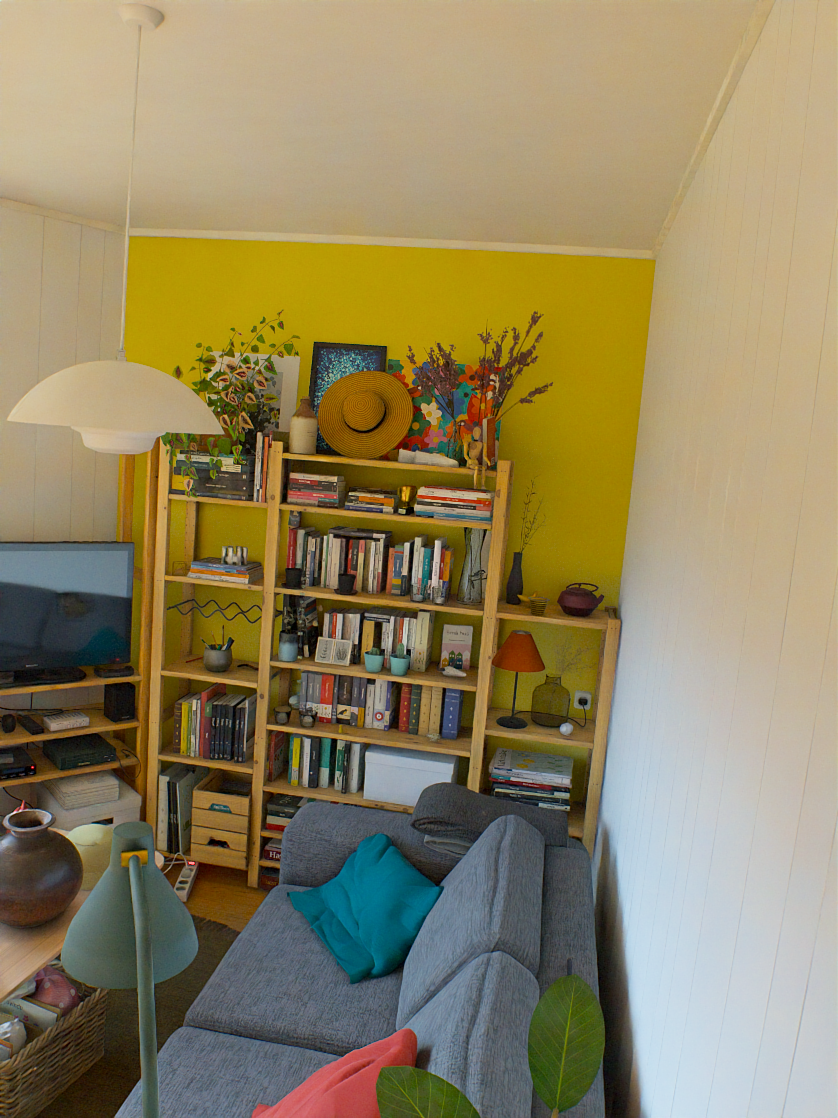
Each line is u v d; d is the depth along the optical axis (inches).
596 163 90.89
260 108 82.78
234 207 121.78
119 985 36.31
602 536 133.64
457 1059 59.26
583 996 28.63
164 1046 77.33
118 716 134.59
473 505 125.26
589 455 132.50
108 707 135.55
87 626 131.20
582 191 101.20
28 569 124.96
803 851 32.38
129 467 139.61
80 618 130.40
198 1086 71.64
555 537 134.84
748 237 56.07
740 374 54.68
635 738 92.14
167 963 37.39
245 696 140.70
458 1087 56.68
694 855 53.24
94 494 143.09
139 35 64.60
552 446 133.25
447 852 105.49
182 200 119.86
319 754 135.24
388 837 106.17
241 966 89.09
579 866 96.27
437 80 73.11
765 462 45.53
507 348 132.59
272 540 129.35
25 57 73.74
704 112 74.69
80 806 130.42
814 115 41.37
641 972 69.05
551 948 79.63
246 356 129.83
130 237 140.26
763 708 40.73
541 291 130.74
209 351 129.47
